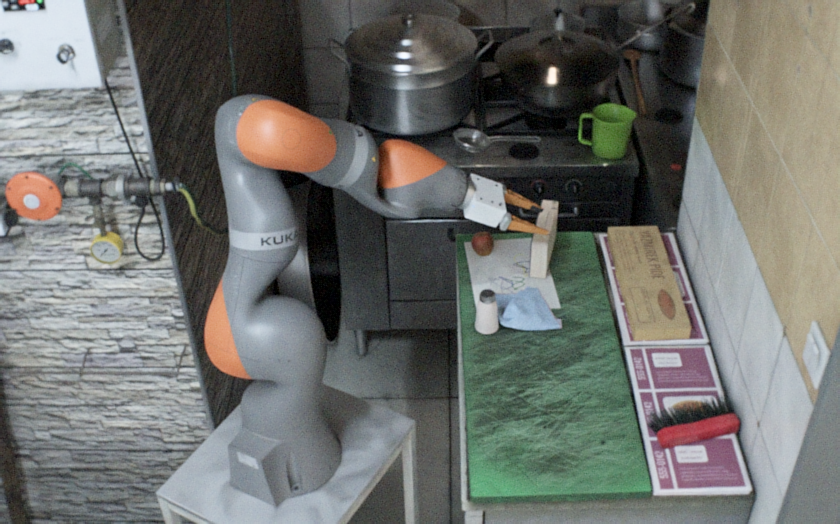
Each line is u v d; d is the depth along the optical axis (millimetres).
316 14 3990
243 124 1805
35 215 1982
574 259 2629
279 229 1883
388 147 2097
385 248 3324
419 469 3240
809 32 1695
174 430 2510
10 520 2644
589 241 2690
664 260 2587
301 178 4104
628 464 2070
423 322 3526
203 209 2430
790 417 1830
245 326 1925
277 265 1907
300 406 2033
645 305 2446
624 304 2506
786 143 1838
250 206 1875
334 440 2199
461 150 3171
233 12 2783
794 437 1807
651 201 3057
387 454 2226
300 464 2111
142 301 2247
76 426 2510
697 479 2052
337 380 3577
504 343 2378
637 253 2613
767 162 1954
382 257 3346
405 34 3138
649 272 2549
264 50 3270
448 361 3642
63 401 2454
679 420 2136
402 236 3294
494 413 2198
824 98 1636
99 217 2016
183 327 2293
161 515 2726
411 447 2335
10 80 1736
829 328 1634
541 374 2291
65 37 1684
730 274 2233
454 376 3579
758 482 2023
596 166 3089
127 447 2555
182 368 2375
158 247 2152
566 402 2218
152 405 2456
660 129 3250
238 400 2814
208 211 2481
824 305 1657
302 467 2116
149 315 2272
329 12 3984
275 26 3486
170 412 2470
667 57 3486
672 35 3420
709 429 2112
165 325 2290
